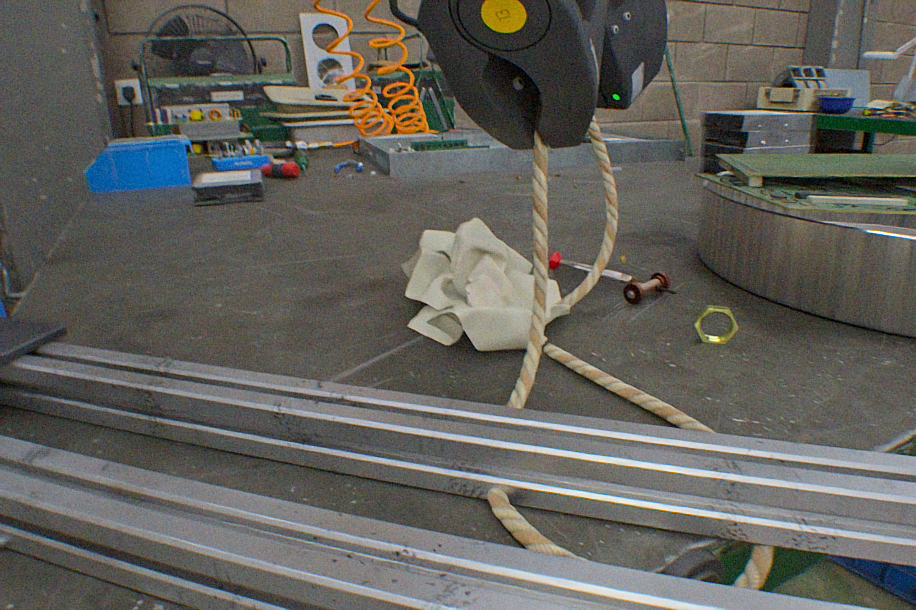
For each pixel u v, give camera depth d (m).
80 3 1.689
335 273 0.545
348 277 0.533
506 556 0.176
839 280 0.404
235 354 0.384
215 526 0.189
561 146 0.309
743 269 0.475
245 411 0.266
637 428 0.240
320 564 0.174
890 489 0.198
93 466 0.220
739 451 0.224
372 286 0.508
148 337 0.412
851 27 3.267
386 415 0.253
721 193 0.631
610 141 1.234
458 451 0.239
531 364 0.315
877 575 1.207
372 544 0.183
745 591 0.160
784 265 0.436
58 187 1.807
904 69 3.973
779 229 0.434
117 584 0.203
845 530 0.205
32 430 0.299
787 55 3.390
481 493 0.243
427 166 1.109
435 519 0.235
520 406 0.300
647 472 0.218
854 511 0.200
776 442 0.227
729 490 0.211
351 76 1.357
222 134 1.522
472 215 0.768
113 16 1.900
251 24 2.099
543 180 0.314
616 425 0.242
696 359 0.365
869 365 0.351
